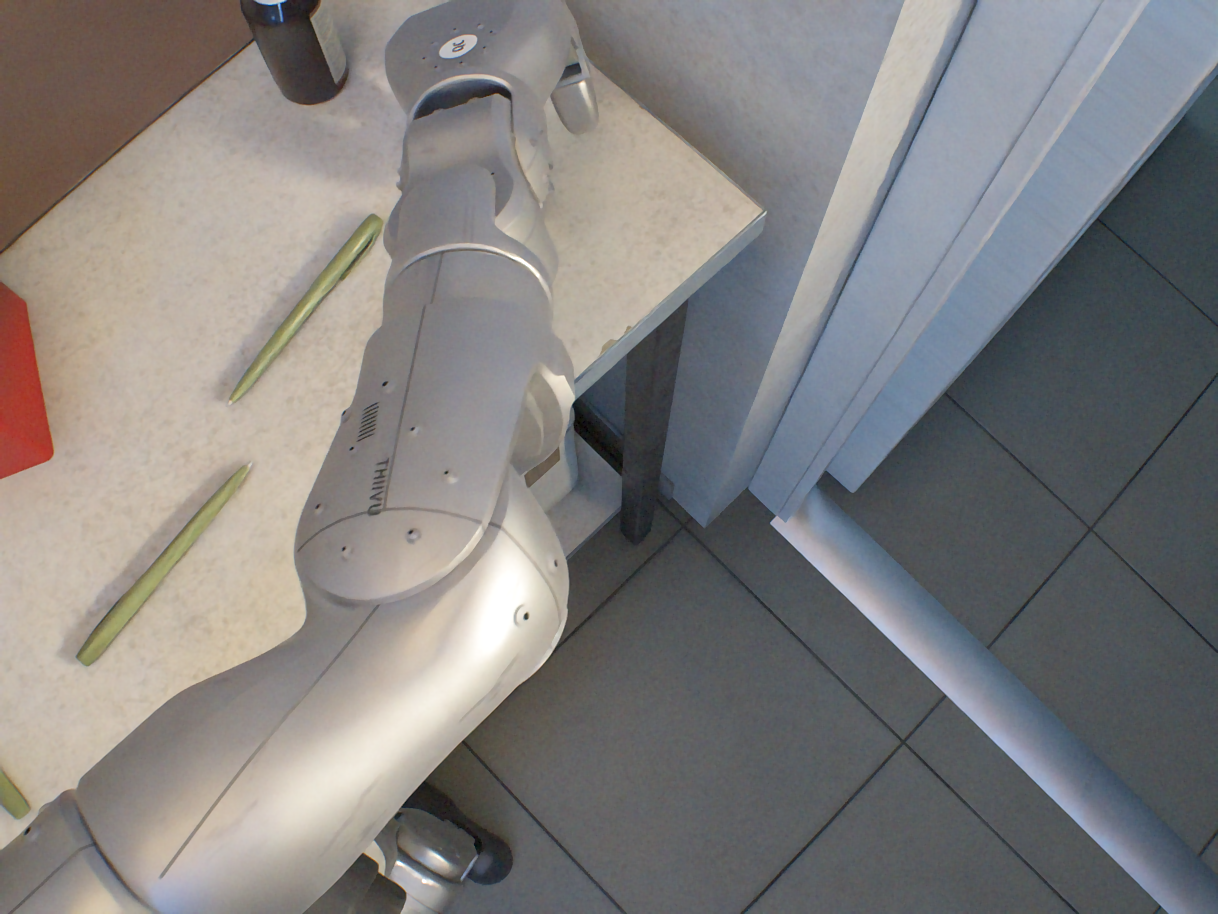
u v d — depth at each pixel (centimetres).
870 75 47.9
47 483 53.4
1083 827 129.0
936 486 142.1
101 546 52.5
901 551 139.5
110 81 60.5
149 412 54.6
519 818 129.0
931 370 99.8
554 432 34.1
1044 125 52.5
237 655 51.0
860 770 131.1
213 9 62.1
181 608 51.6
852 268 79.8
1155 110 57.1
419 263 34.6
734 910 126.0
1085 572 138.8
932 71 54.3
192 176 58.9
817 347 93.5
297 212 58.2
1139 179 157.1
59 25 61.9
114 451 54.0
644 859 127.7
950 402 145.7
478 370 30.2
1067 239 71.5
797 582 138.1
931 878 127.2
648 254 57.6
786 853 128.1
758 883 127.0
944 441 144.0
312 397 55.0
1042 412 145.5
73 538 52.6
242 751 24.6
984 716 132.6
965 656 134.6
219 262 57.3
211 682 26.4
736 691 133.9
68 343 55.8
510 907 125.8
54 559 52.2
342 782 25.2
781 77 53.5
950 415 145.2
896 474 142.6
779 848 128.3
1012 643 136.0
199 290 56.7
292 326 55.2
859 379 91.5
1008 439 144.2
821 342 92.1
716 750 131.7
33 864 23.7
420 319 32.0
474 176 37.2
